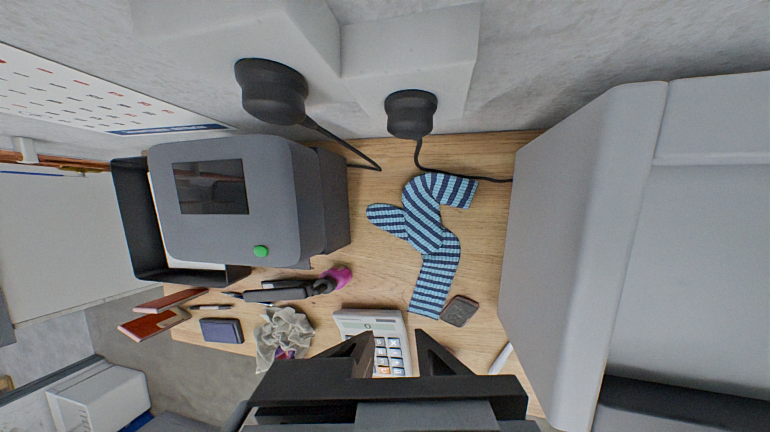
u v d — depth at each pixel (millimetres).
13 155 379
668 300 170
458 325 369
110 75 186
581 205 153
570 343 160
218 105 244
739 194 151
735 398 168
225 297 490
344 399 67
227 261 261
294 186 238
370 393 68
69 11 122
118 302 1800
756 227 152
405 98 148
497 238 338
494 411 67
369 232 385
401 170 354
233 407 1685
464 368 96
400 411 64
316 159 280
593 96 211
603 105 138
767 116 119
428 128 161
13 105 248
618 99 131
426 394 66
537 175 228
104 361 1976
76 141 414
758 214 150
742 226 153
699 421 150
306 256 268
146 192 472
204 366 1684
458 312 365
